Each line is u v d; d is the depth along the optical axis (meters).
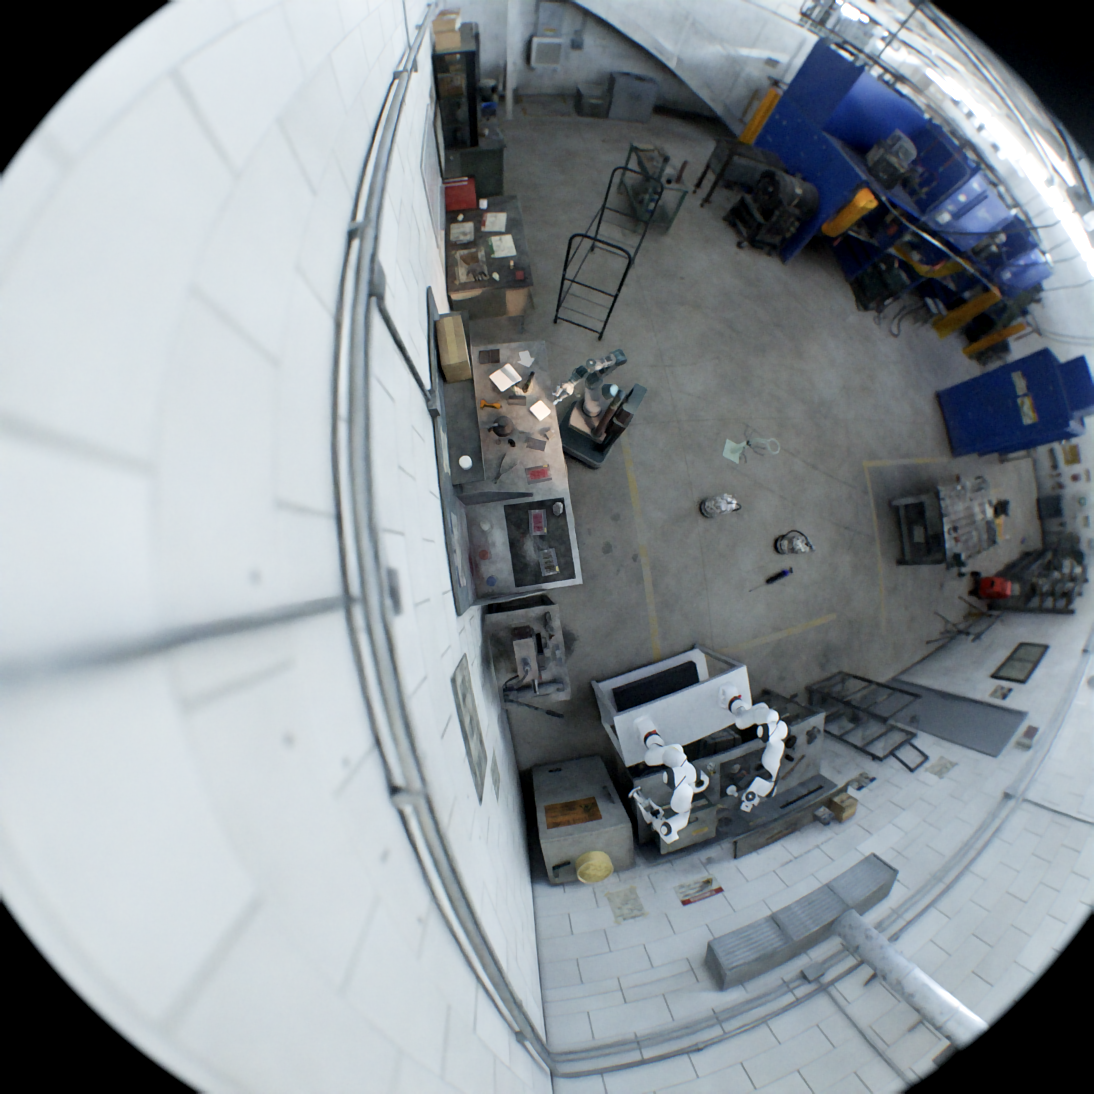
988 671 2.513
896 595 3.675
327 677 0.468
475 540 2.348
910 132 1.362
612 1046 0.652
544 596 3.182
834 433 3.694
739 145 2.749
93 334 0.114
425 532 1.274
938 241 2.665
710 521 3.450
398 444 1.043
